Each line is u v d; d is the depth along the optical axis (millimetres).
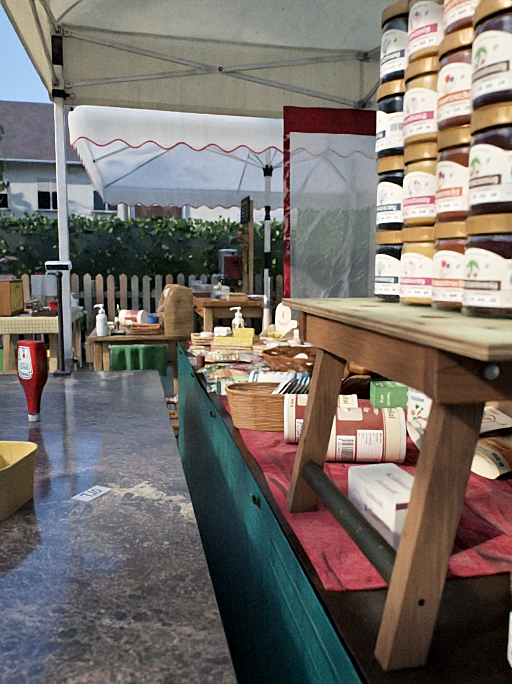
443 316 580
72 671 559
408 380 508
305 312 815
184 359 2350
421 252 703
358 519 631
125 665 568
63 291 2672
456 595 618
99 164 4723
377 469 774
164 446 1271
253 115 2798
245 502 1022
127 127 3066
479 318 558
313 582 643
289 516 809
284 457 1065
